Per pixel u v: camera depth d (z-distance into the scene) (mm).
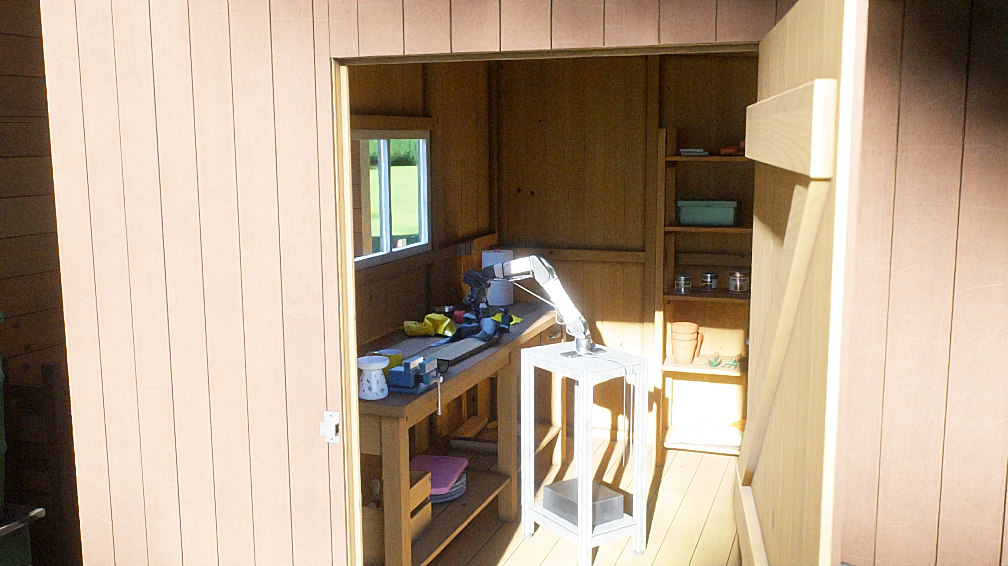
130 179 2492
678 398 5470
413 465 4220
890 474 1952
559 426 5149
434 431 4971
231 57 2337
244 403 2472
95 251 2566
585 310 5583
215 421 2512
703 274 5129
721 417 5401
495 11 2094
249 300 2421
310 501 2446
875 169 1878
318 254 2334
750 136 1794
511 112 5563
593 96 5386
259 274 2400
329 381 2375
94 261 2573
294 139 2311
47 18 2509
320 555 2460
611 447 5485
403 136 4465
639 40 1997
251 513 2516
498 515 4444
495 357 3994
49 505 4090
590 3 2021
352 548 2461
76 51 2493
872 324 1921
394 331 4415
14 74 4139
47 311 4369
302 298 2367
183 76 2392
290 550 2489
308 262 2347
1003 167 1802
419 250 4689
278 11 2276
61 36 2502
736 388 5347
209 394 2511
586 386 3785
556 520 4069
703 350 5380
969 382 1876
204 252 2447
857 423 1958
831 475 1016
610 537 3958
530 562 4010
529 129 5540
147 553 2659
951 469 1911
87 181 2544
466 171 5287
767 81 1718
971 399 1879
